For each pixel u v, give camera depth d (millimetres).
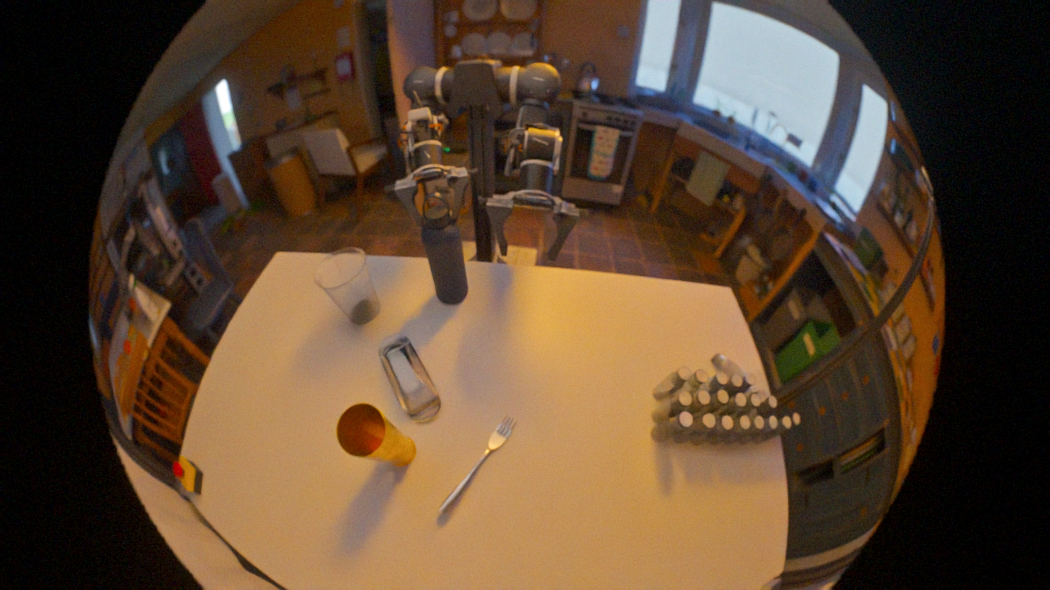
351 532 294
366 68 1860
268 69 1546
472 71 513
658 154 2271
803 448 780
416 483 370
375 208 2273
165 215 1625
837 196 971
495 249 1052
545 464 403
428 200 2114
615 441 427
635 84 1908
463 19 1504
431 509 344
